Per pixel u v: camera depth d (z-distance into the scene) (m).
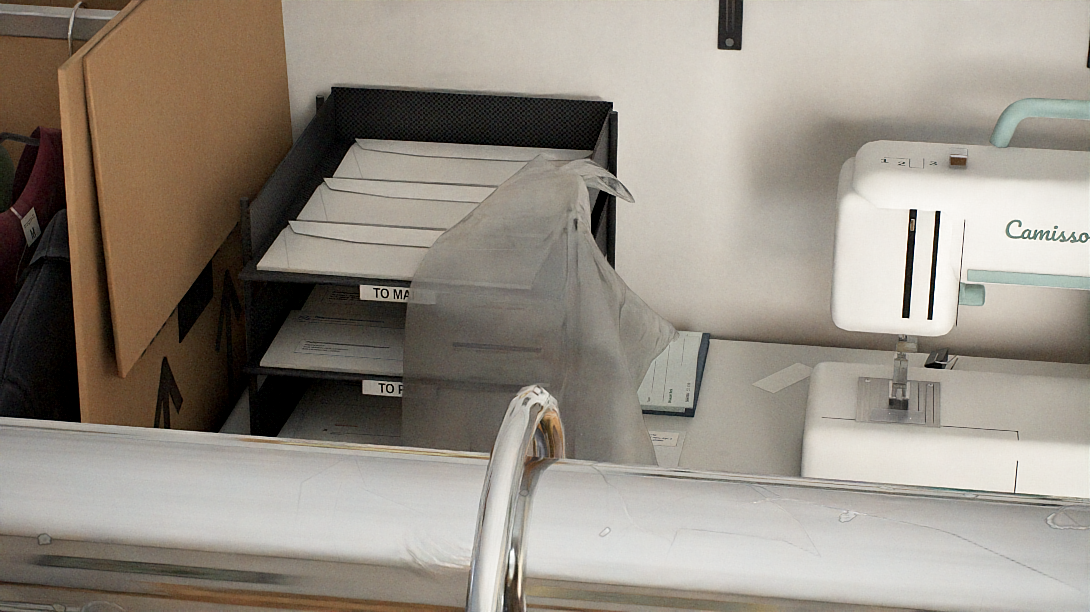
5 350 1.853
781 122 2.251
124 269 1.803
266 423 2.068
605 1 2.230
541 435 0.260
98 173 1.746
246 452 0.245
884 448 1.942
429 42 2.271
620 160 2.289
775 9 2.209
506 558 0.227
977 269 1.897
